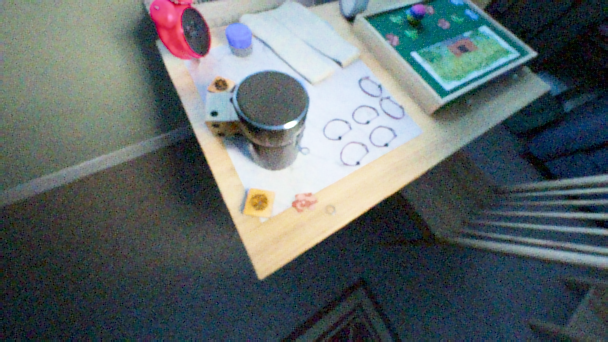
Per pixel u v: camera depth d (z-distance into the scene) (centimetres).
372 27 55.8
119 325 81.9
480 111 54.9
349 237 107.9
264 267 33.1
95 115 80.4
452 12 66.2
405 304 98.5
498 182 135.2
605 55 121.5
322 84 51.0
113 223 96.3
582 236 126.8
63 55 60.0
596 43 120.4
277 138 26.6
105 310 83.2
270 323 88.6
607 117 104.2
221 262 95.5
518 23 171.8
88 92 72.0
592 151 115.8
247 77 26.8
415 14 57.0
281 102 25.6
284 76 27.4
